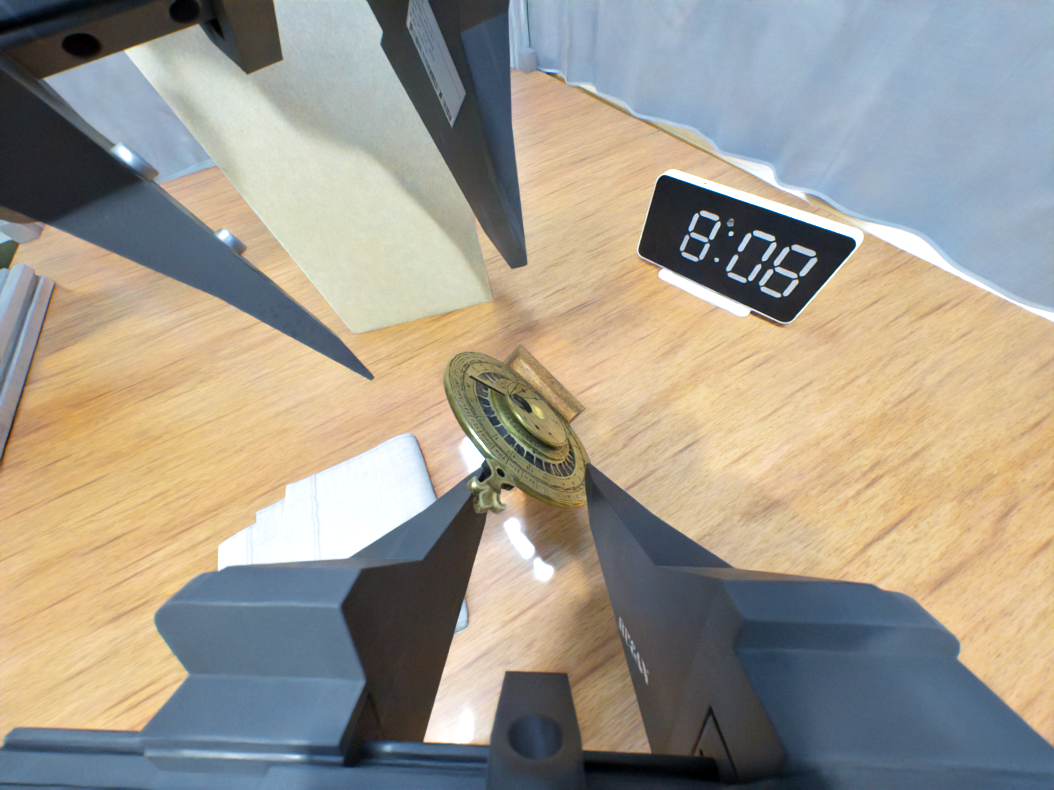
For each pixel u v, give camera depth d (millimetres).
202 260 68
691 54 424
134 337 365
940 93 271
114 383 333
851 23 301
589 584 208
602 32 508
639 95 494
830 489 222
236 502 257
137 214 61
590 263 357
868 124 317
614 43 502
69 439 303
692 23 405
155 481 273
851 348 275
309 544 227
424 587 71
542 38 607
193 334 359
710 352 286
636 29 462
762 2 343
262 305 77
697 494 228
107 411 316
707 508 223
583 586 207
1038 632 178
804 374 267
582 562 214
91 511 265
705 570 60
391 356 317
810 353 276
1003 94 253
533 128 528
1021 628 179
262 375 320
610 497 96
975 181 286
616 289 334
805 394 258
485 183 103
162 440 293
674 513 224
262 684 51
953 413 240
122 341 364
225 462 276
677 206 291
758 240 263
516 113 562
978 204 287
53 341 374
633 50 480
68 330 382
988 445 227
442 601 82
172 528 252
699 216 283
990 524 204
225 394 313
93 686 206
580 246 372
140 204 61
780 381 266
